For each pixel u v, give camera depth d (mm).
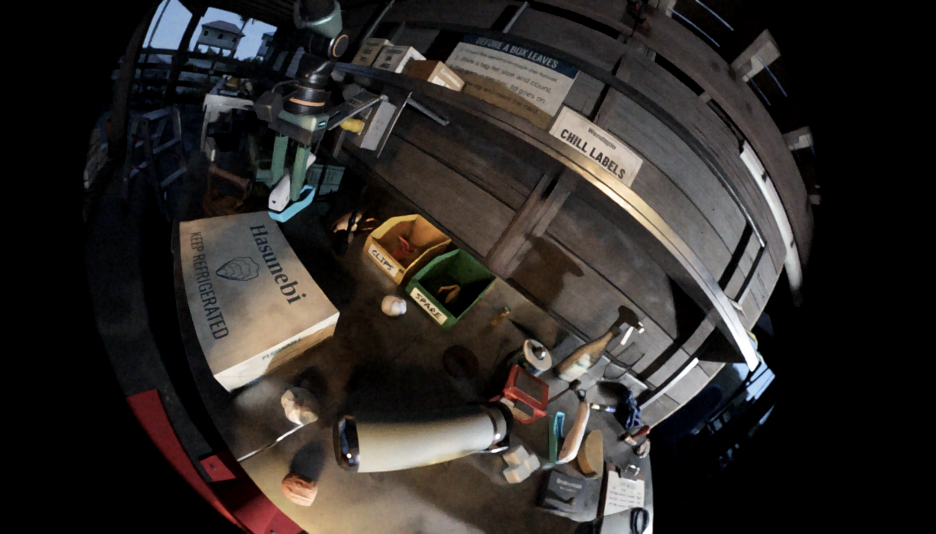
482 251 662
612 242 482
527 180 582
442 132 688
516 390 288
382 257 497
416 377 295
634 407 320
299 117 199
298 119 201
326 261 415
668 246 206
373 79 442
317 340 239
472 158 650
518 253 606
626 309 381
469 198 667
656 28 255
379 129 426
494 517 79
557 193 542
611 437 242
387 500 85
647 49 338
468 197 668
